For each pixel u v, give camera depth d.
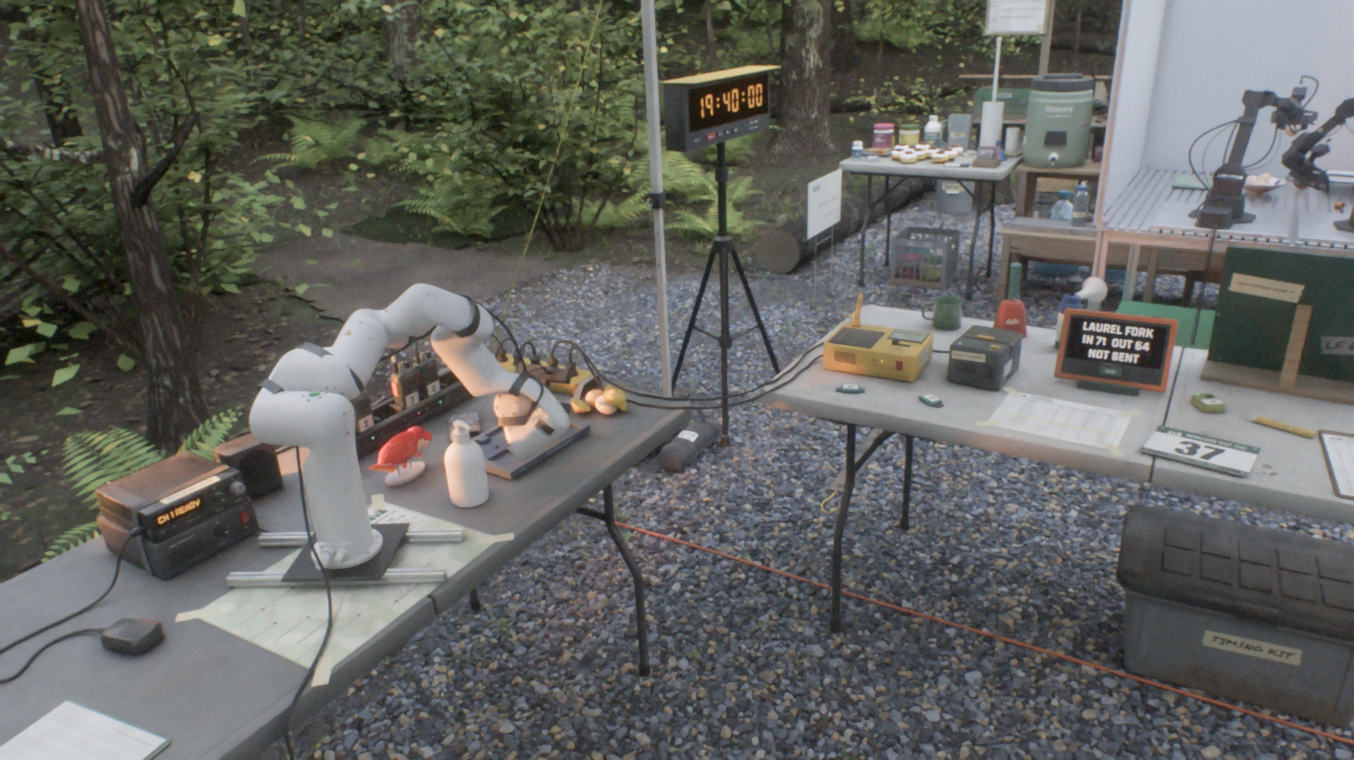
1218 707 2.271
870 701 2.341
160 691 1.405
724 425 3.684
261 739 1.331
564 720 2.335
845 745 2.216
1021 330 2.603
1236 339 2.300
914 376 2.349
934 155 5.106
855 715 2.307
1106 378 2.265
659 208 3.285
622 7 16.076
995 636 2.542
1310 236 3.023
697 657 2.537
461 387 2.353
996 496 3.255
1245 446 1.963
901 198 7.260
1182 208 3.448
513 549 1.768
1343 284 2.095
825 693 2.382
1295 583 2.215
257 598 1.615
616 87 5.877
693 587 2.837
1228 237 3.123
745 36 15.008
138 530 1.646
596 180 6.426
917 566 2.888
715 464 3.560
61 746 1.299
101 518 1.750
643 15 3.051
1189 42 3.968
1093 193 6.950
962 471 3.402
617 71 5.939
